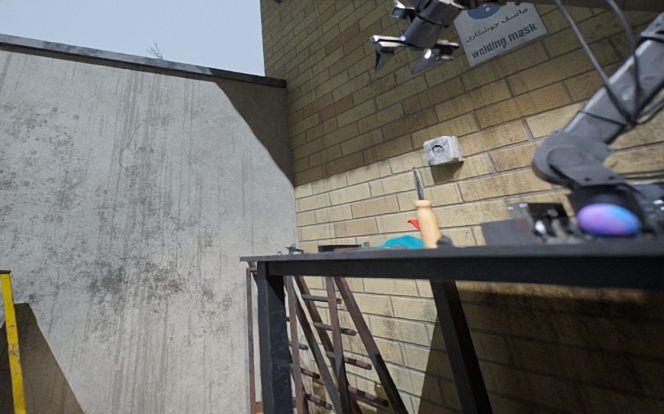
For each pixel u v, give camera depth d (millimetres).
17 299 1276
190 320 1418
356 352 1307
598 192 485
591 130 517
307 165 1764
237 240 1614
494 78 1067
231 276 1539
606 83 521
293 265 754
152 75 1842
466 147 1100
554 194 891
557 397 824
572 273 370
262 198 1741
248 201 1711
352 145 1524
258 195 1741
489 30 1105
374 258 558
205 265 1525
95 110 1667
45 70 1673
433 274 492
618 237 347
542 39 978
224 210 1655
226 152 1787
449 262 477
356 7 1672
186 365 1351
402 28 1409
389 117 1381
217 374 1370
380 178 1362
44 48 1698
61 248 1385
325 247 764
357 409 1136
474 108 1102
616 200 475
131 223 1504
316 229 1617
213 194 1672
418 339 1118
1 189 1407
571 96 898
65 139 1567
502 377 917
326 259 632
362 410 1244
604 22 872
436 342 1070
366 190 1410
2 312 1248
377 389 1209
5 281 884
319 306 1509
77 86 1689
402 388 1135
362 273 596
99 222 1467
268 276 826
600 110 522
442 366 1044
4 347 1212
